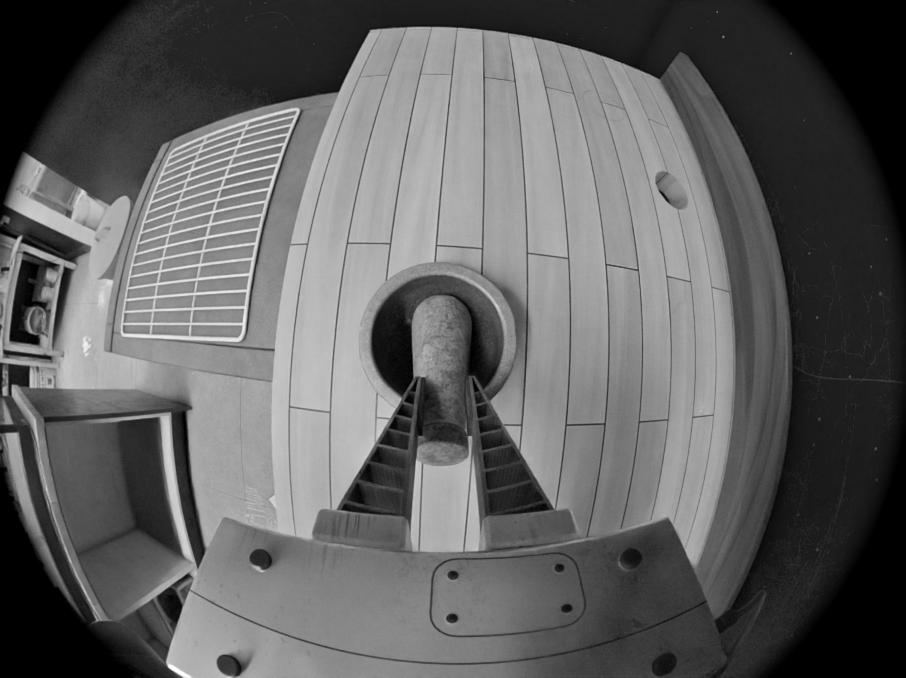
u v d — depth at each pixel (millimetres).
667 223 290
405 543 74
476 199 283
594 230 284
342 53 458
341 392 261
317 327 266
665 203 293
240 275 345
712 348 275
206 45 296
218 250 354
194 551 937
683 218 292
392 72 304
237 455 1096
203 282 349
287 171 369
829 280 126
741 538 188
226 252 354
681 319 277
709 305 281
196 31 239
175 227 357
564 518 79
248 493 1079
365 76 303
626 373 269
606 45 375
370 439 257
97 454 704
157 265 350
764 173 196
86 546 401
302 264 272
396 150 288
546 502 88
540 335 271
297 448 254
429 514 251
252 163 371
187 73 352
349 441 257
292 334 265
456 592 52
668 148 305
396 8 346
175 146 378
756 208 215
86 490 555
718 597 175
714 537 235
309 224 277
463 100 299
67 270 1150
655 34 291
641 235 286
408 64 307
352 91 299
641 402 267
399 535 75
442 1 332
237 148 373
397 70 305
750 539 173
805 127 96
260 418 1120
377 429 259
